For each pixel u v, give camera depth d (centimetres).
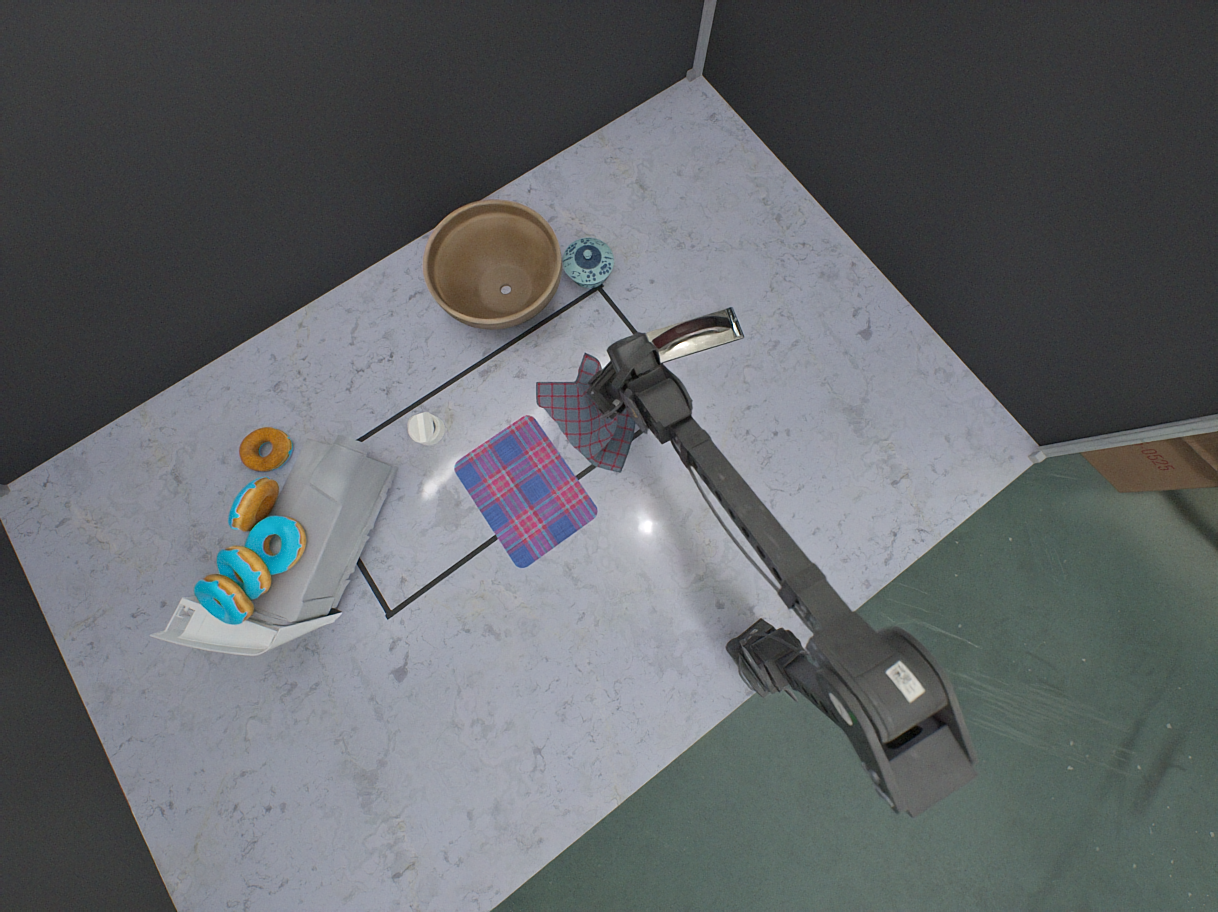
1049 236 72.7
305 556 77.7
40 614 88.3
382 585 90.2
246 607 70.5
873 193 94.2
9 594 86.0
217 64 60.3
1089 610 164.9
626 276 103.7
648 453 95.7
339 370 98.9
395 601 89.6
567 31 85.8
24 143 55.6
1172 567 168.1
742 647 78.0
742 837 150.2
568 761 84.3
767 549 45.4
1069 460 175.7
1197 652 162.3
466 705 86.0
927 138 79.3
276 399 97.5
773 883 147.7
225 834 81.6
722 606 89.8
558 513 93.0
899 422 97.4
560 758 84.4
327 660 87.4
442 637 88.4
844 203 101.6
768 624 84.9
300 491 79.9
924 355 100.4
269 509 80.3
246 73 62.8
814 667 60.9
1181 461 148.9
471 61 79.7
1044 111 64.3
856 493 94.3
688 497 94.0
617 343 65.0
